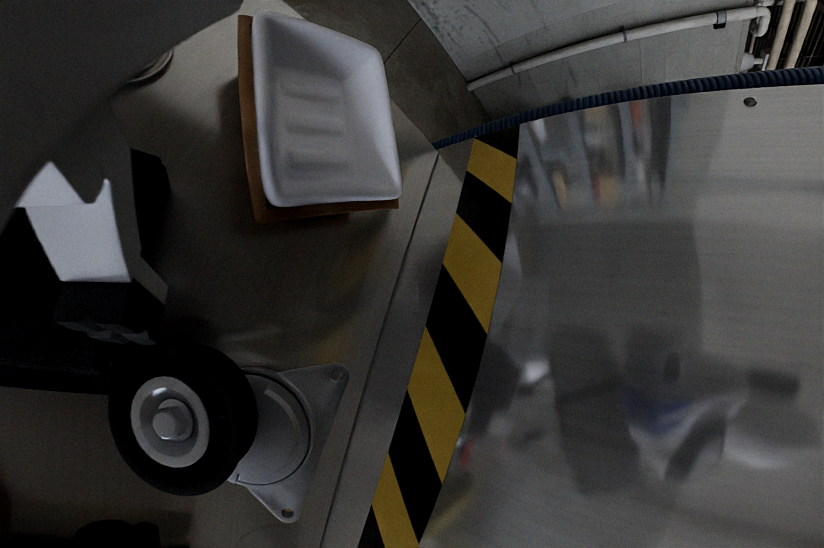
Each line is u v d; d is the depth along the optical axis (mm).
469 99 1961
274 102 99
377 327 207
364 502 161
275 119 101
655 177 99
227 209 115
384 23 1131
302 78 110
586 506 79
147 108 69
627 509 67
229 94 99
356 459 181
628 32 862
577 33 1093
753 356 51
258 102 78
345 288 181
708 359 65
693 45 686
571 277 123
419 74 1436
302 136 120
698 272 76
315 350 166
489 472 117
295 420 99
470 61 1692
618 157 117
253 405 90
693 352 71
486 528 104
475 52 1587
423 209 230
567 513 83
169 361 69
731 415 52
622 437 82
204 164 100
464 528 111
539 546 83
